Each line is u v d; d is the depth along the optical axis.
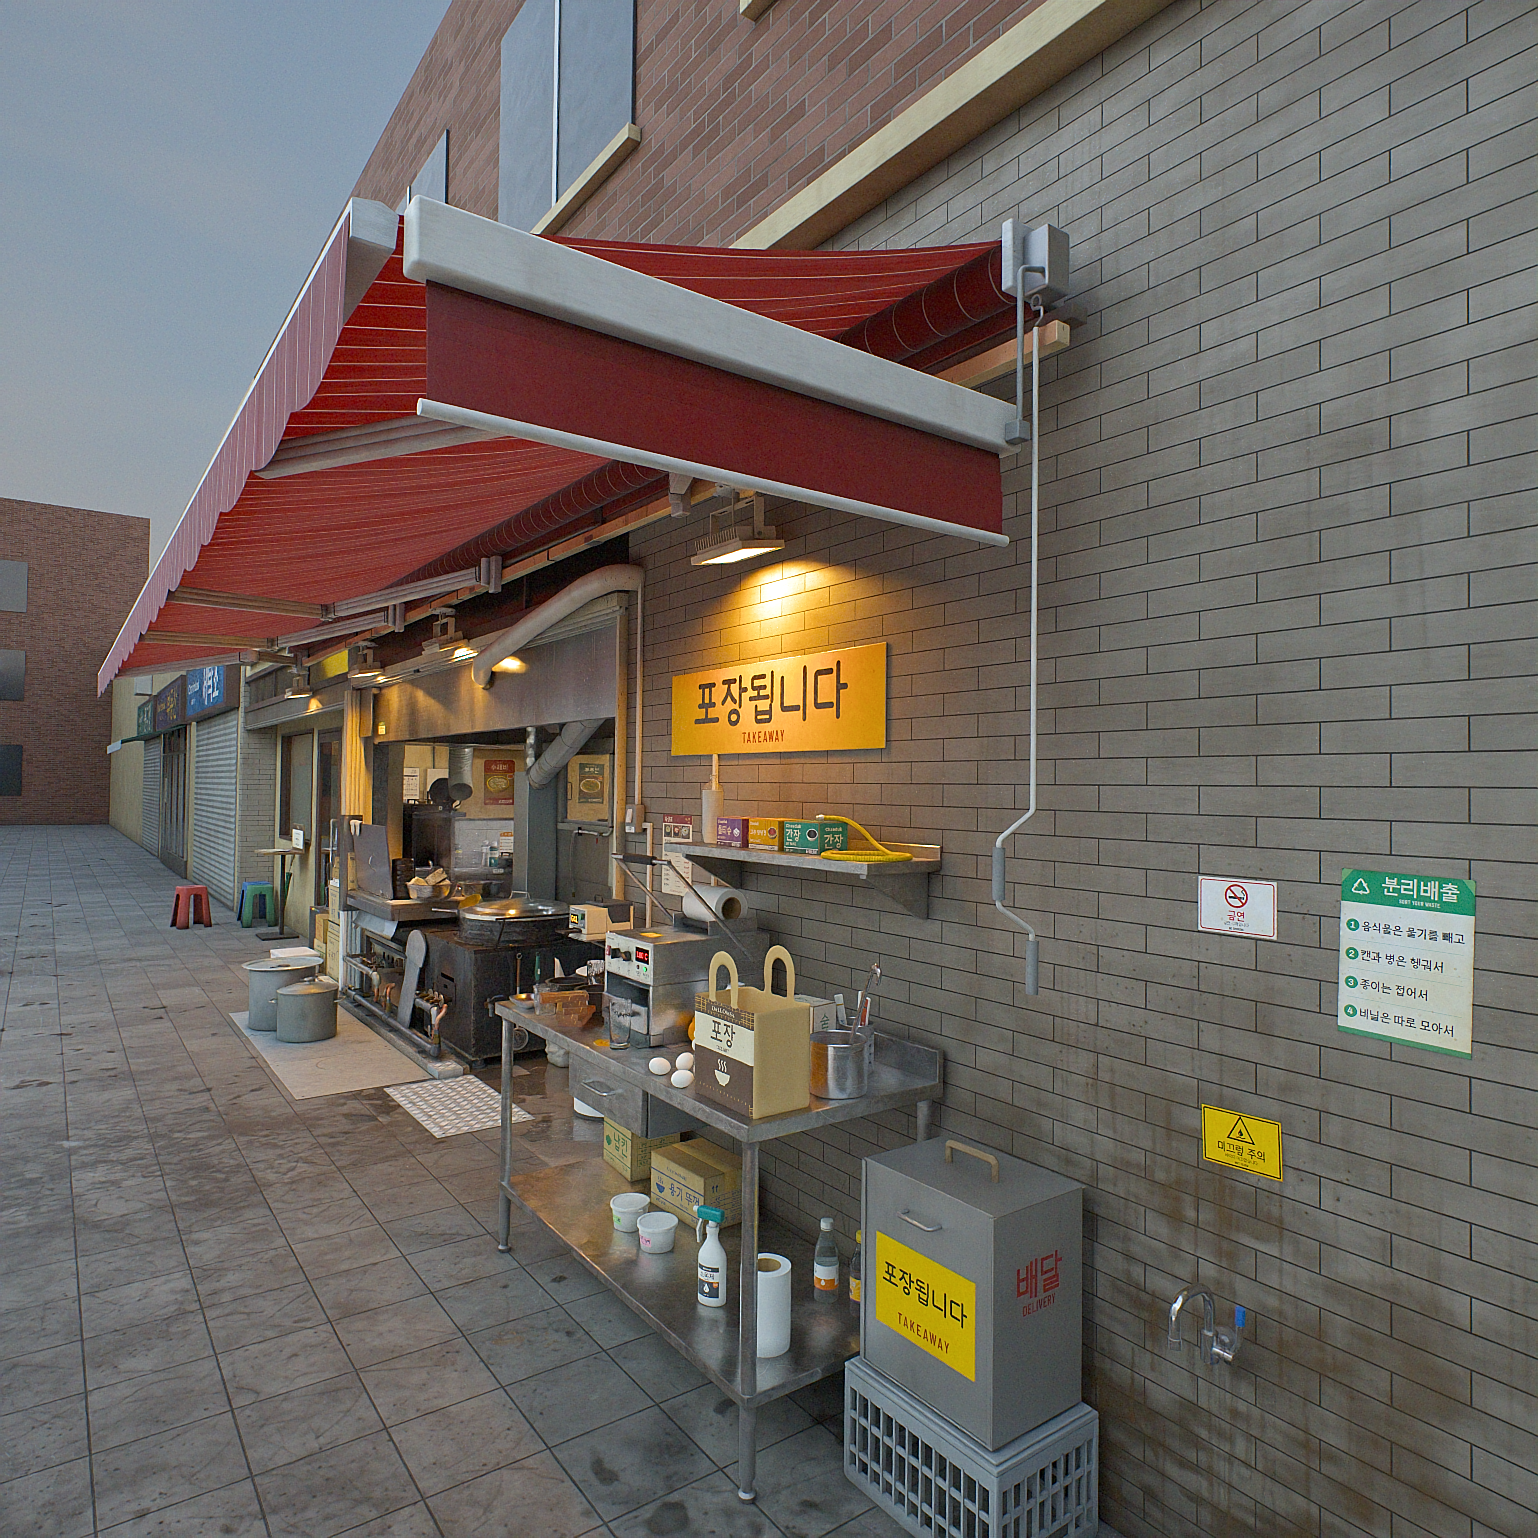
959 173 2.632
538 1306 3.064
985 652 2.523
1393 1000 1.746
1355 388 1.820
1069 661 2.315
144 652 6.752
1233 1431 1.962
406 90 6.865
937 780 2.649
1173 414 2.114
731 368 1.746
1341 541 1.834
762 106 3.378
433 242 1.415
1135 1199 2.146
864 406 1.913
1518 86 1.626
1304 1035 1.868
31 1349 2.802
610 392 1.610
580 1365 2.756
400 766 7.983
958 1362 2.081
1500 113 1.646
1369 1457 1.762
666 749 3.805
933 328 2.444
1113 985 2.202
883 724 2.815
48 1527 2.137
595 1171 3.520
